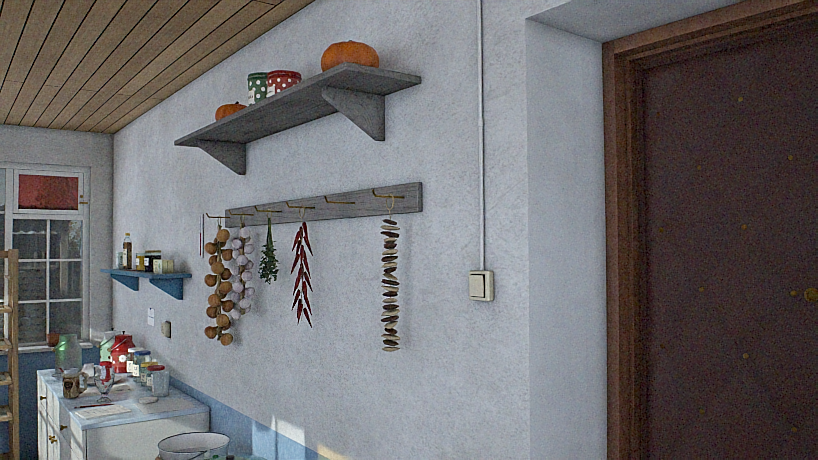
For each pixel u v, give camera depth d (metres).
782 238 1.277
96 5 2.187
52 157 4.391
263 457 2.479
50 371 3.796
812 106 1.237
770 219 1.298
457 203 1.581
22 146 4.278
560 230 1.459
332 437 2.055
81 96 3.488
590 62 1.545
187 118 3.265
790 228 1.265
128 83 3.235
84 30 2.436
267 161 2.473
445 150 1.620
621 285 1.537
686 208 1.450
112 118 4.088
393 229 1.689
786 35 1.286
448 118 1.612
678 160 1.472
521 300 1.407
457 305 1.577
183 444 2.613
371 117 1.806
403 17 1.771
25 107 3.726
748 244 1.342
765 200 1.313
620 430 1.523
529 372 1.385
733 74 1.366
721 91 1.389
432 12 1.668
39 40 2.537
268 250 2.291
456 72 1.589
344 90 1.754
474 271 1.502
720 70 1.393
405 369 1.745
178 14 2.292
